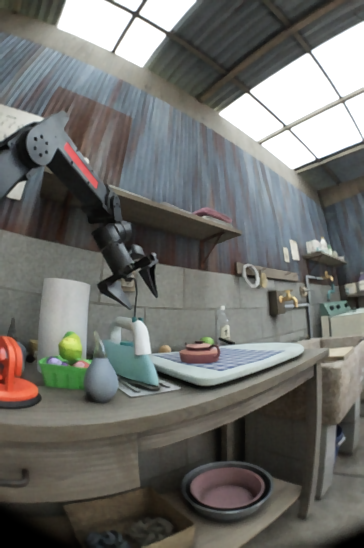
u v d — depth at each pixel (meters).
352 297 2.321
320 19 0.983
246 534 0.283
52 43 0.965
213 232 1.109
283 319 1.497
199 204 1.314
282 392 0.515
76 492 0.152
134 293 0.889
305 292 1.759
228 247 1.358
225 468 0.629
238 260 1.375
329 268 2.431
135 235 0.991
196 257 1.175
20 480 0.108
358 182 2.587
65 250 0.762
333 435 0.634
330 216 2.820
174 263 1.071
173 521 0.334
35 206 0.737
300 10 0.954
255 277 1.443
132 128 1.172
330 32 1.053
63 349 0.371
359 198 2.537
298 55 1.284
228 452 0.772
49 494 0.128
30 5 0.828
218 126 1.792
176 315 0.979
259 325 1.312
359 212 2.498
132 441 0.241
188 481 0.550
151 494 0.442
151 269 0.518
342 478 0.550
